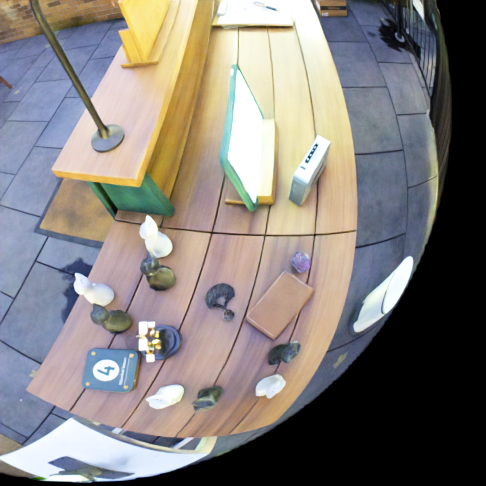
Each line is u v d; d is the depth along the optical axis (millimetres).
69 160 601
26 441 662
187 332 396
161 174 693
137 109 624
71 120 2666
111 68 782
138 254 567
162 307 457
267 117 656
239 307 385
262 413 140
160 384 328
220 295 419
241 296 399
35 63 3886
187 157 694
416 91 937
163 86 641
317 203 438
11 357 1240
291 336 275
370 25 1669
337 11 1965
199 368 324
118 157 551
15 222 2060
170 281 470
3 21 4732
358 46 1638
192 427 204
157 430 229
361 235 842
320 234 391
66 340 471
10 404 949
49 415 856
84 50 3551
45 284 1587
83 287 448
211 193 594
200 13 1154
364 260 723
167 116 823
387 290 276
